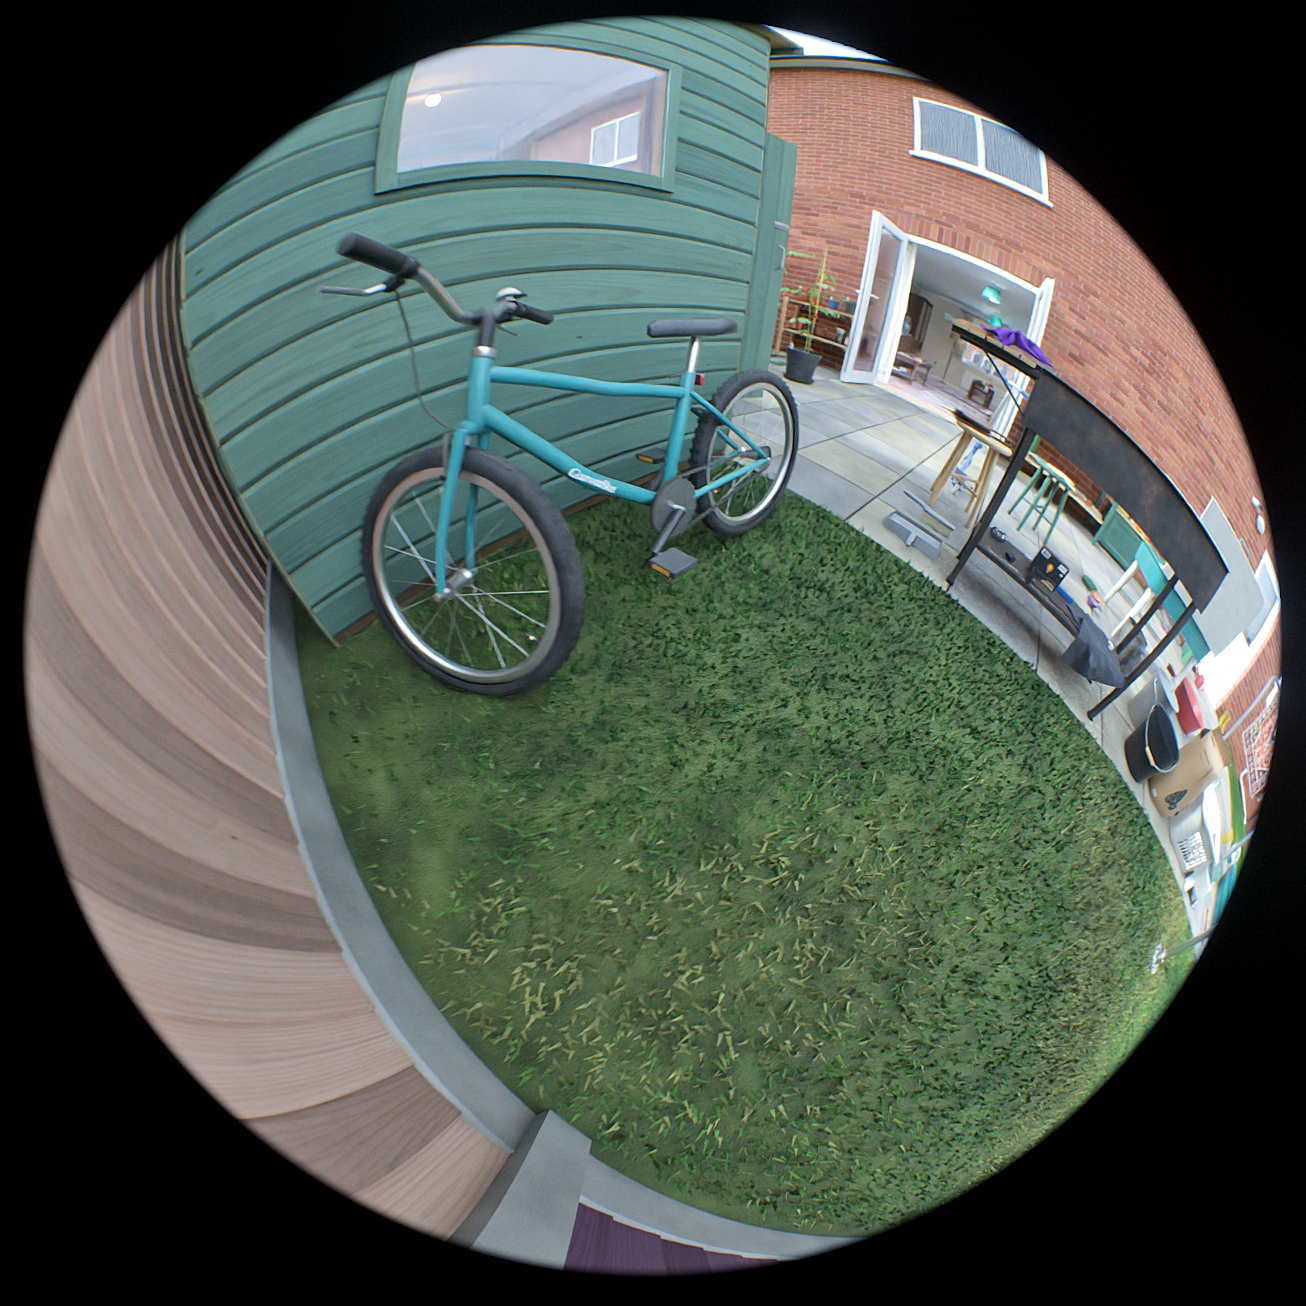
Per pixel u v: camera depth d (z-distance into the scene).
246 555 0.674
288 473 0.501
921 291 5.140
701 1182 0.172
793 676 0.846
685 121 0.314
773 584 1.036
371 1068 0.166
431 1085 0.215
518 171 0.324
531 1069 0.344
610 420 1.034
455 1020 0.384
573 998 0.445
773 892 0.570
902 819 0.642
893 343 3.108
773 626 0.942
